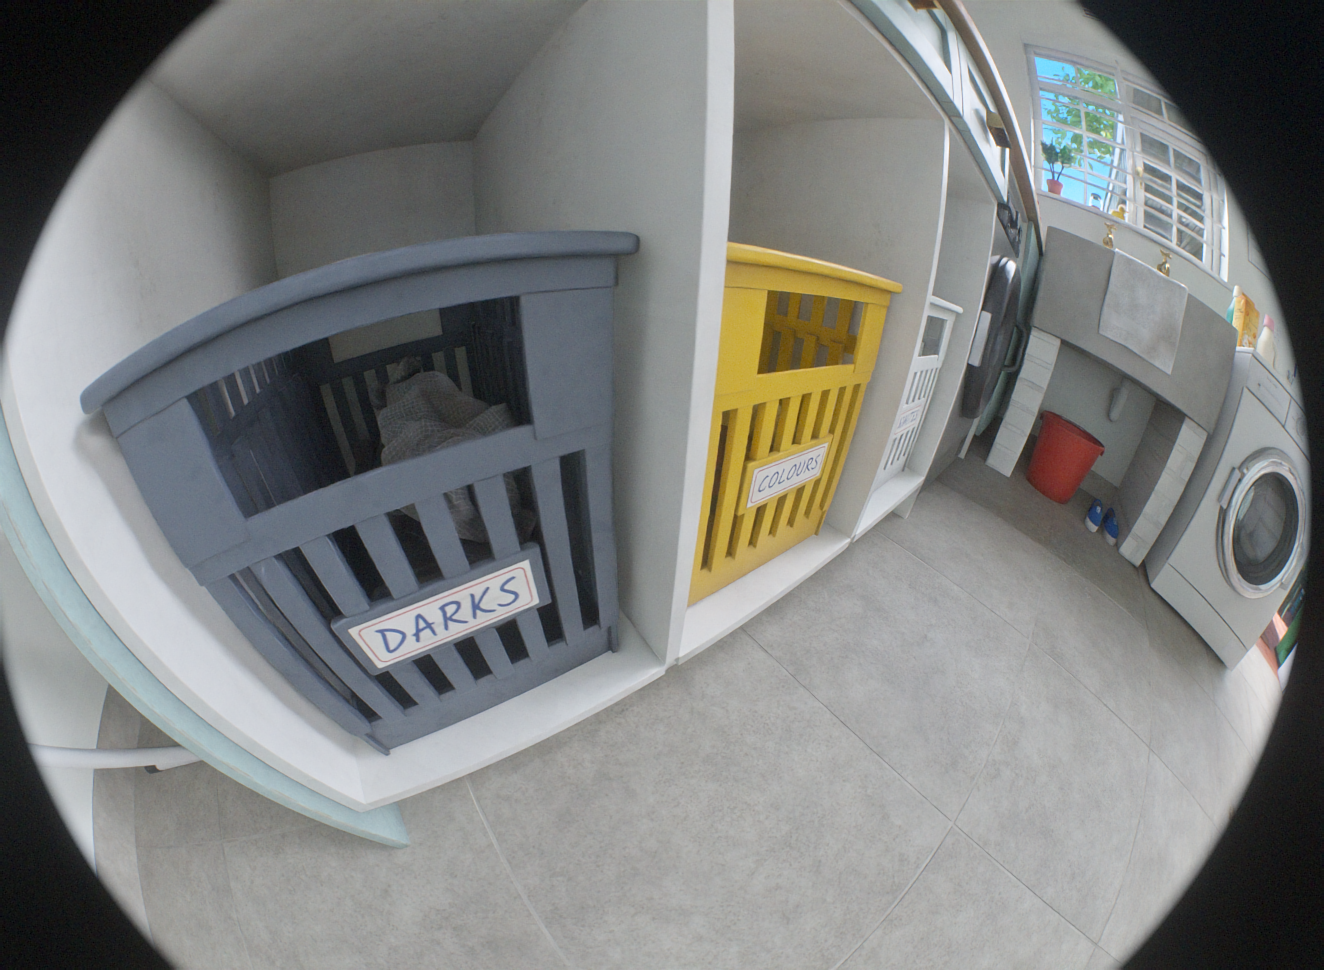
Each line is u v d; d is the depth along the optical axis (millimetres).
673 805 341
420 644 224
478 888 243
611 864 284
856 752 376
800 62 182
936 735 372
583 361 197
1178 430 367
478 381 543
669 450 243
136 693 56
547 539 250
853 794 331
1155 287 283
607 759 386
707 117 119
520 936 206
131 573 72
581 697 339
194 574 108
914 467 720
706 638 400
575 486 304
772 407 320
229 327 80
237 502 168
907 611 558
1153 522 495
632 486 304
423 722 272
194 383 81
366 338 479
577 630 321
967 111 175
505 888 249
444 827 293
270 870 165
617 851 296
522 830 307
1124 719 261
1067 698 350
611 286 181
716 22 84
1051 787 246
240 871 137
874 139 272
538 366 184
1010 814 245
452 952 173
